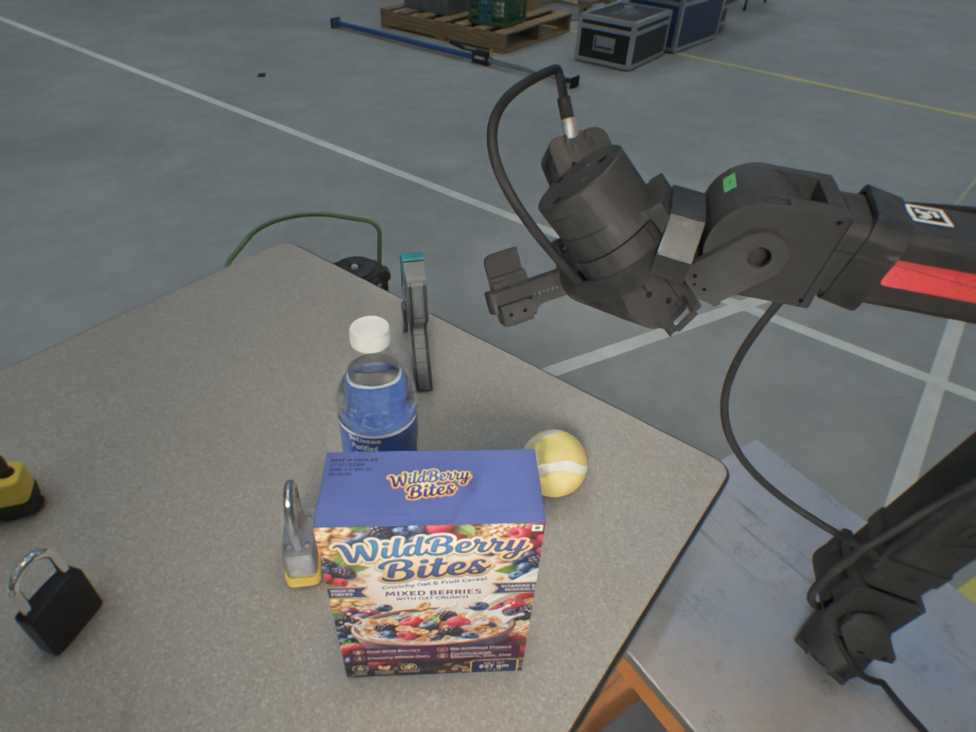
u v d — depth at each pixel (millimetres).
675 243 368
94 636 520
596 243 382
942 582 498
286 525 556
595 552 601
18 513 594
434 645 477
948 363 2056
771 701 590
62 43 4457
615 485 665
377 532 382
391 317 877
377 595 428
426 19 4952
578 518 631
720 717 577
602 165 375
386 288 1266
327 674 505
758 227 354
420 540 390
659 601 663
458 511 389
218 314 866
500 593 435
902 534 478
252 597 552
